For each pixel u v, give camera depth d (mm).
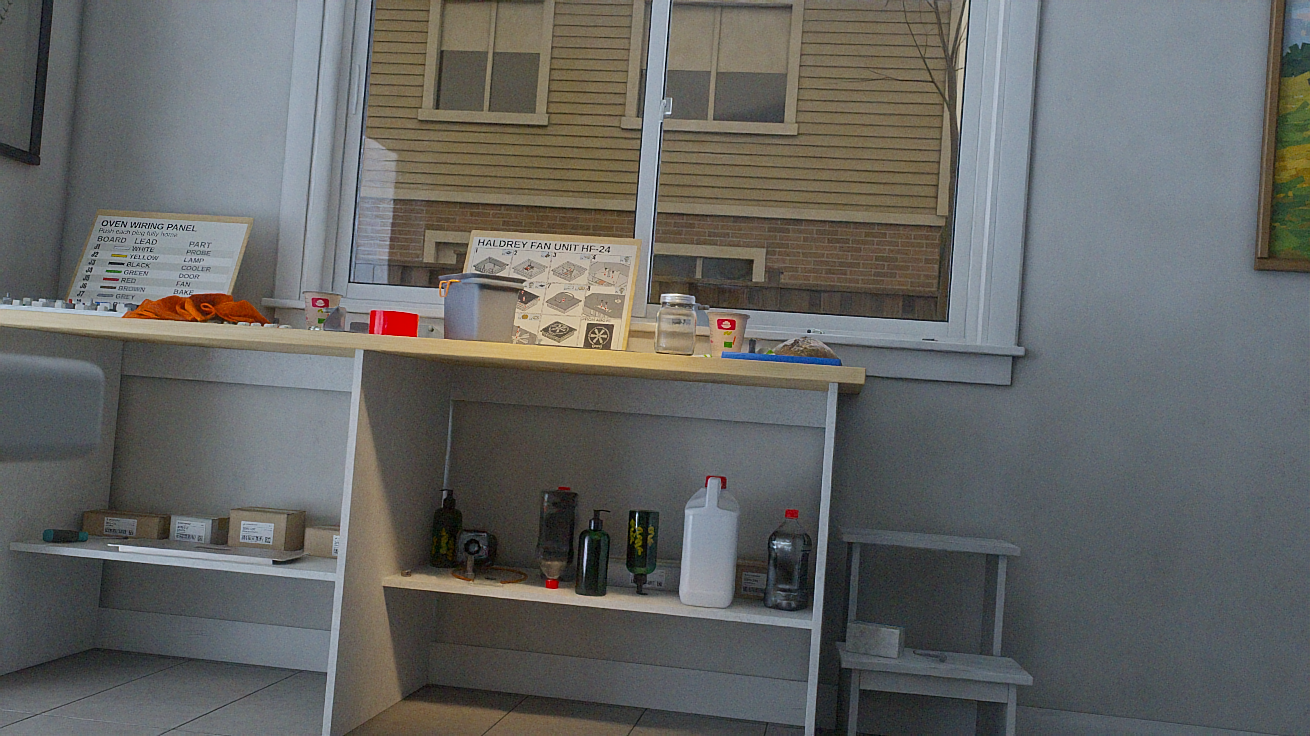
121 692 2879
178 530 3161
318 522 3264
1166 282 2972
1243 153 2961
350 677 2665
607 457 3156
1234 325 2944
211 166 3360
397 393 2823
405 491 2921
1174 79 2993
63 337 3100
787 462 3087
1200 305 2958
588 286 3013
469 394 3200
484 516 3197
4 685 2871
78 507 3210
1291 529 2904
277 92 3342
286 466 3286
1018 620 2985
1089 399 2985
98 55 3426
